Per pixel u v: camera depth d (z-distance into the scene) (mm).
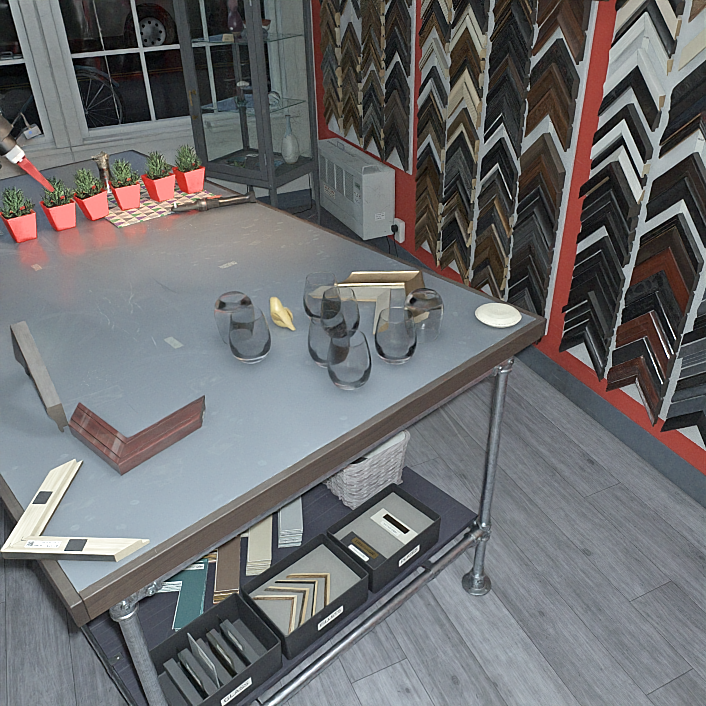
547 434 2386
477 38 2468
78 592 829
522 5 2211
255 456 1039
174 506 951
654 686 1577
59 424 1091
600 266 2182
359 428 1091
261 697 1336
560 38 2100
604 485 2159
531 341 1374
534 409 2512
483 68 2504
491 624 1735
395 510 1654
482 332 1343
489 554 1932
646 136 1894
